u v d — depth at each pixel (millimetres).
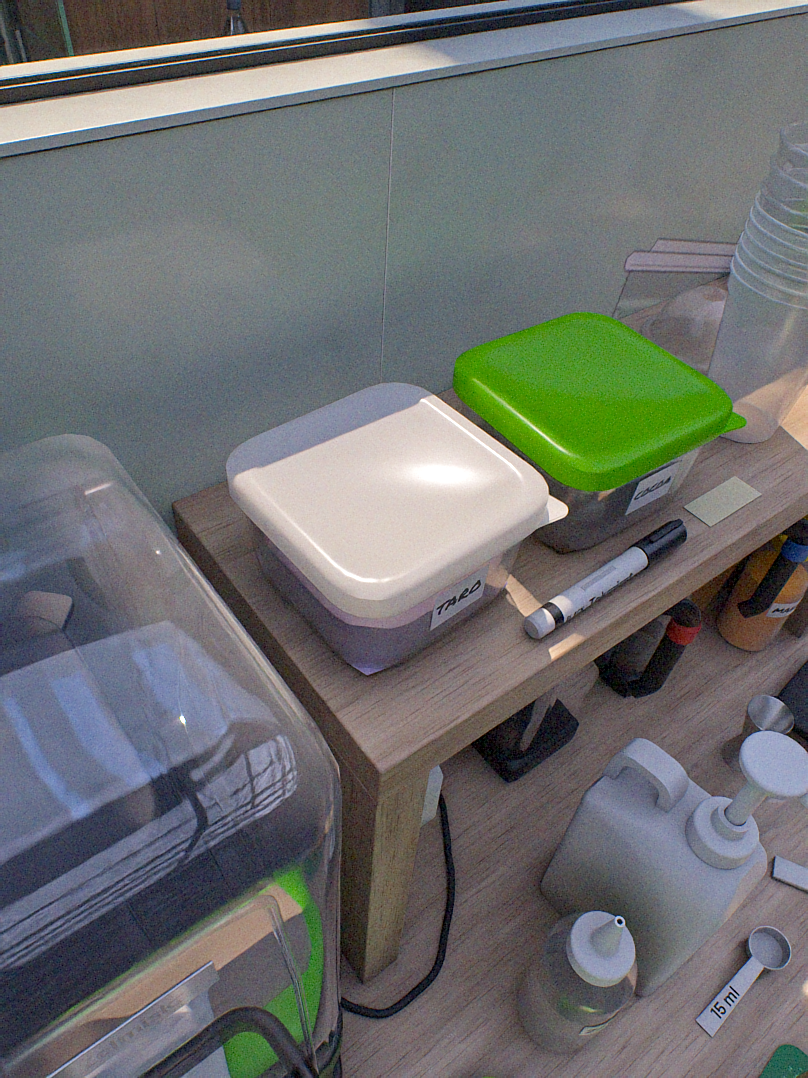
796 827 807
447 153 501
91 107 383
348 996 678
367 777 429
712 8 597
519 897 744
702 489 577
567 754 850
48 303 404
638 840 580
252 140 418
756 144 703
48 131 359
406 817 478
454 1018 671
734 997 684
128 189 394
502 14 531
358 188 476
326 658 456
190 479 537
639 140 605
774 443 620
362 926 590
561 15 545
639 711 893
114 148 378
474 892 744
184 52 451
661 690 914
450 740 440
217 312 469
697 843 550
